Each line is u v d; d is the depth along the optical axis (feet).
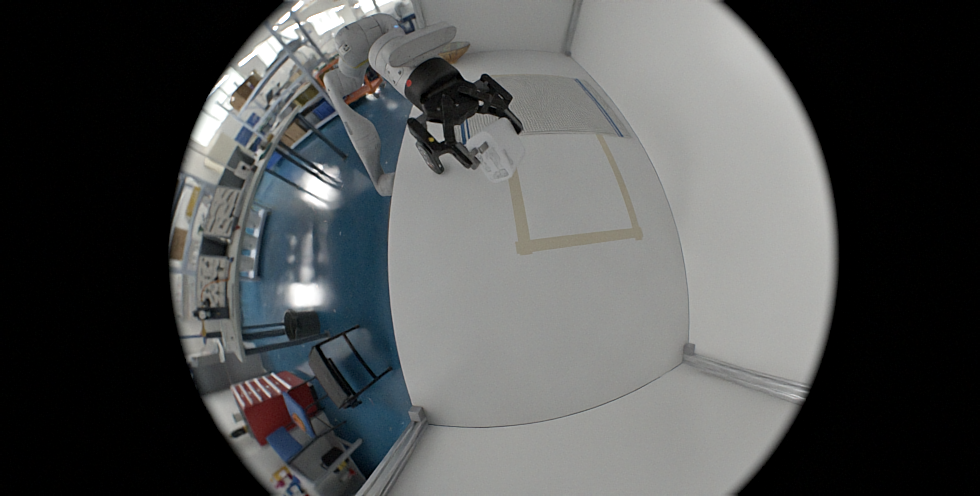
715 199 0.652
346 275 3.562
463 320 1.019
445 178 1.190
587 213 1.133
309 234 3.810
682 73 0.437
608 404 0.861
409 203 1.159
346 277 3.553
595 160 1.219
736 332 0.460
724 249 0.631
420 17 0.815
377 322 3.365
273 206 4.227
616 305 1.020
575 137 1.264
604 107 1.367
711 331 0.699
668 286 1.031
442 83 0.447
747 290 0.423
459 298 1.042
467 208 1.143
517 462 0.534
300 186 4.264
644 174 1.209
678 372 0.812
